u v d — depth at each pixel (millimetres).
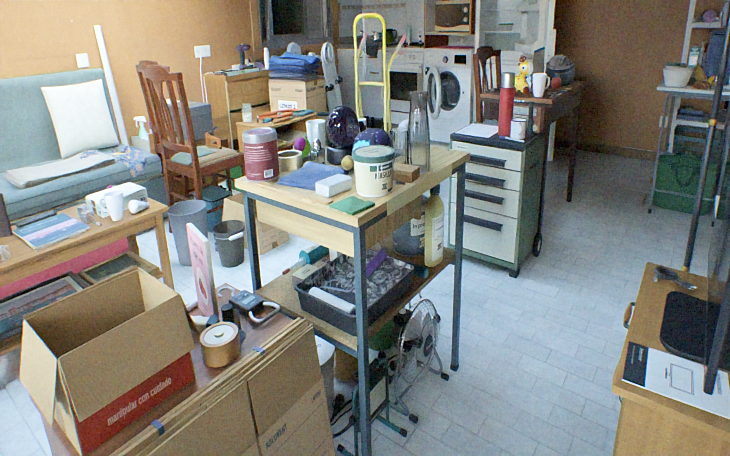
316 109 3673
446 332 2118
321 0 5713
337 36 5826
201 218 2722
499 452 1525
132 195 2317
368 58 5586
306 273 1542
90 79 3389
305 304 1417
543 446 1539
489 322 2175
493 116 2857
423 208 1678
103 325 1078
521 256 2530
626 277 2495
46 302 2093
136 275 1128
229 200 2941
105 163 2952
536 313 2226
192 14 4183
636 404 956
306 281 1466
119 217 2167
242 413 1044
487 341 2049
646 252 2744
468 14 4735
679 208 3258
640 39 4233
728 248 856
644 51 4236
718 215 1206
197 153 2843
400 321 1711
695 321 1128
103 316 1075
